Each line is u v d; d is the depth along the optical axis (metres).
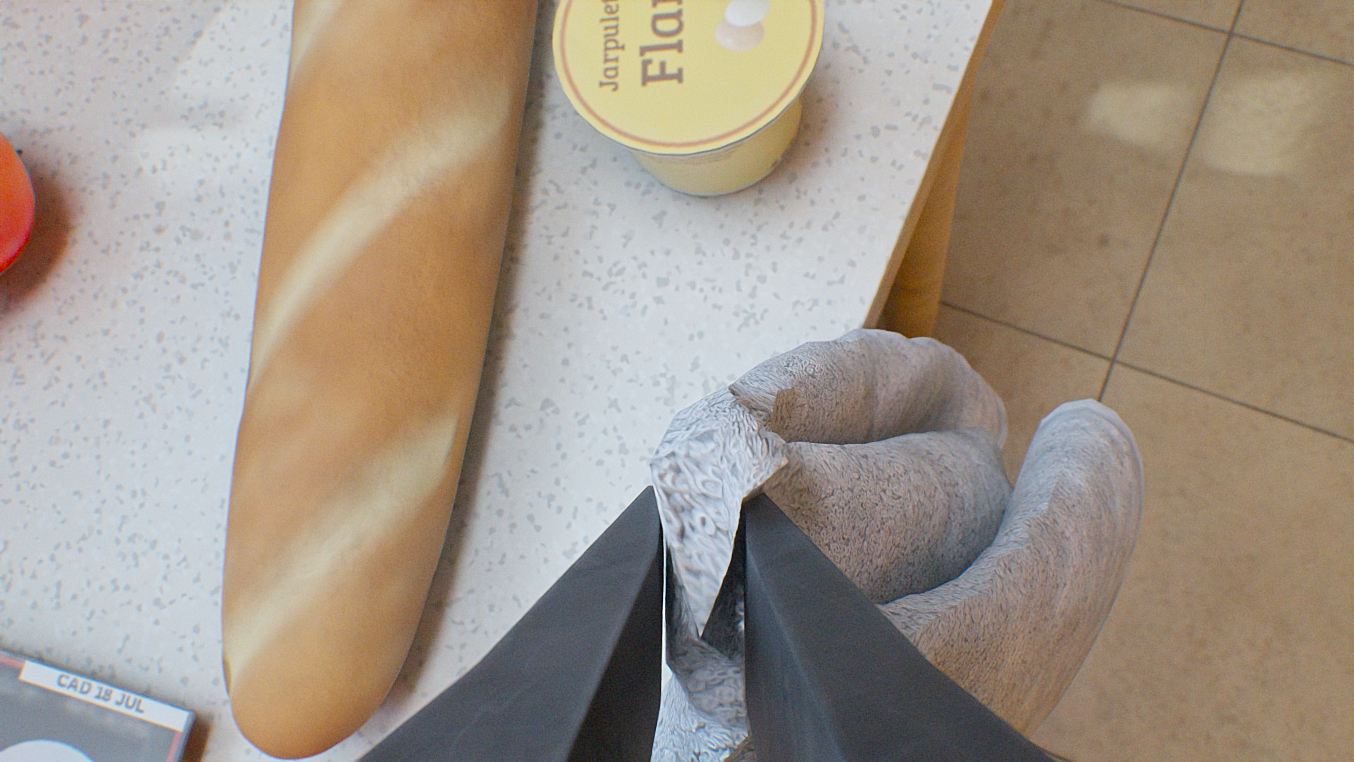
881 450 0.176
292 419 0.281
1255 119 1.067
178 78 0.367
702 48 0.284
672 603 0.120
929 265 0.795
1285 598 0.964
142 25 0.375
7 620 0.331
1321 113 1.058
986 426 0.403
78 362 0.348
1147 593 0.983
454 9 0.306
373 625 0.278
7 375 0.351
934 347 0.310
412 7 0.302
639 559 0.107
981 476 0.246
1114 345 1.039
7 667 0.315
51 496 0.339
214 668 0.317
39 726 0.309
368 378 0.283
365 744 0.305
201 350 0.342
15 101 0.376
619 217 0.330
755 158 0.305
